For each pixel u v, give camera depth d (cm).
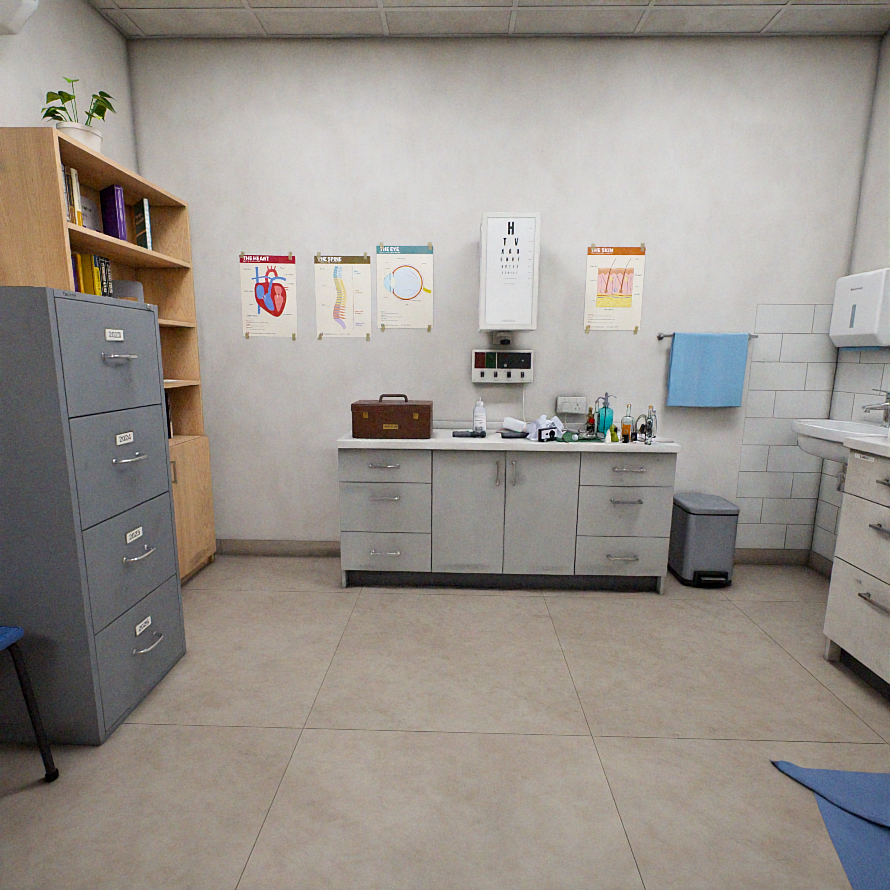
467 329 265.2
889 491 163.9
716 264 256.7
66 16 208.5
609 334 263.8
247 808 127.7
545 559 241.6
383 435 237.2
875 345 227.7
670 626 216.3
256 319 266.9
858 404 248.6
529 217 223.8
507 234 225.4
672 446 228.4
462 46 242.8
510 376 259.3
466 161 251.4
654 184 251.1
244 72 247.1
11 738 147.9
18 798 130.0
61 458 133.1
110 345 149.2
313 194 255.8
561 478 234.8
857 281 233.8
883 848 118.8
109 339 148.4
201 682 176.5
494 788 134.4
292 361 270.3
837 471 261.8
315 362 270.0
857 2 216.5
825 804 130.4
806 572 272.4
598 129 247.5
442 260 259.6
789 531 279.3
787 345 262.6
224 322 267.7
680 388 260.0
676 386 259.5
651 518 236.9
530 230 224.9
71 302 134.1
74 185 187.7
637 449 229.1
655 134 247.2
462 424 272.1
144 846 117.6
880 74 238.1
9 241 172.2
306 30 238.8
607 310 261.5
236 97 249.1
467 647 199.2
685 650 198.6
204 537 265.1
